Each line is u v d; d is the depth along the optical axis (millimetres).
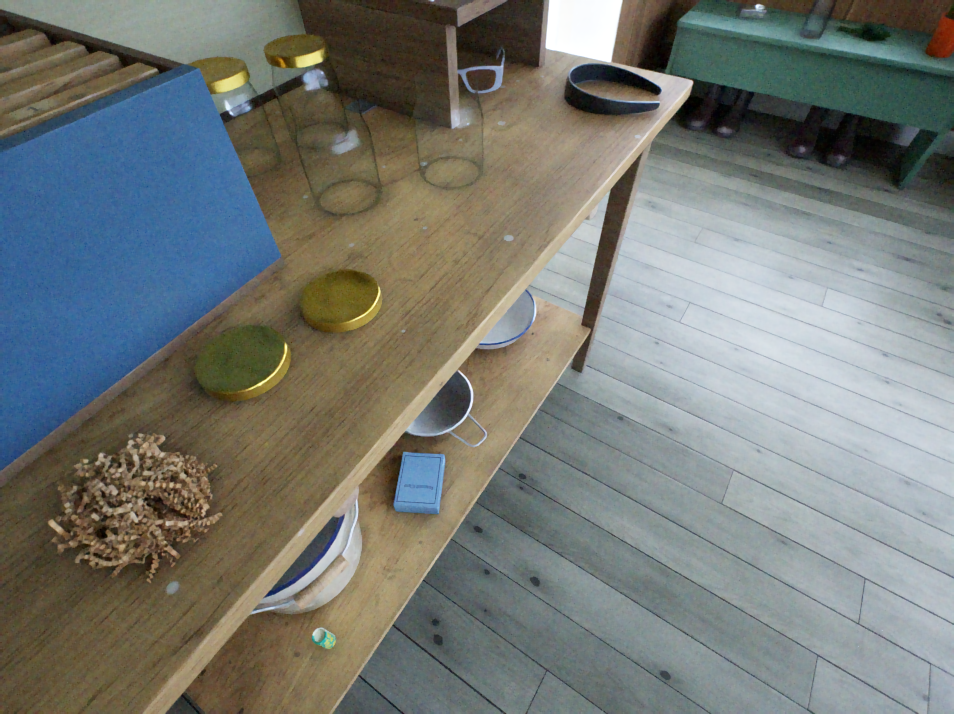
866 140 2260
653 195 1999
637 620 1020
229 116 751
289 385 428
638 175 921
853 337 1504
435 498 948
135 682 291
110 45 403
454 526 949
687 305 1599
